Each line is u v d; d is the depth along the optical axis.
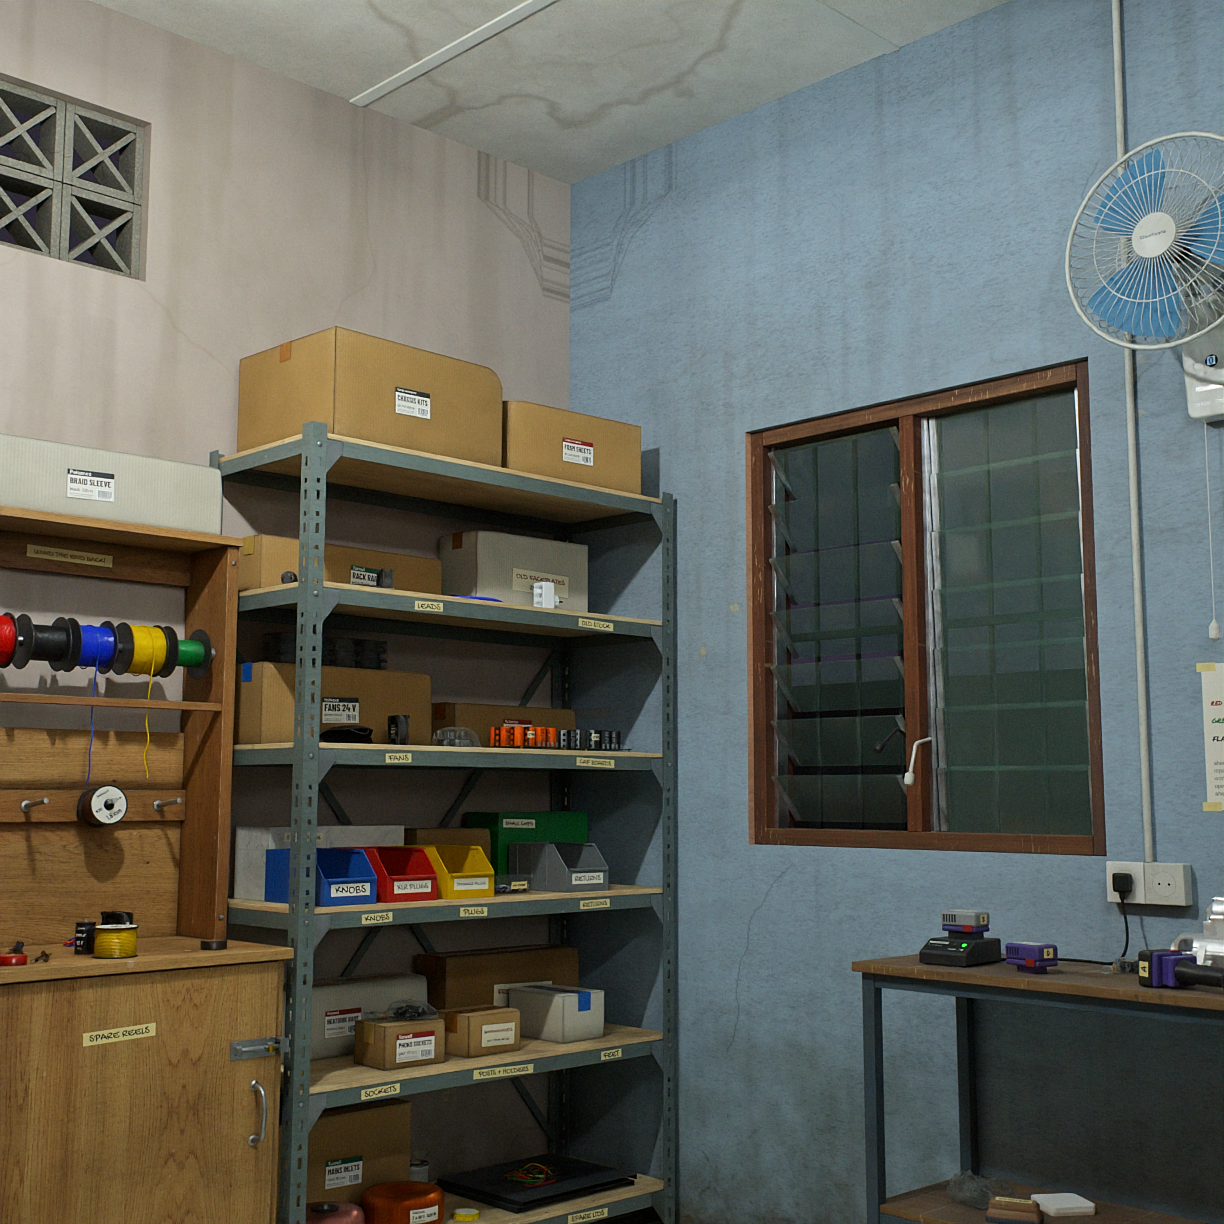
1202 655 3.307
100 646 3.482
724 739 4.267
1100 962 3.345
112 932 3.206
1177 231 3.112
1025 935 3.550
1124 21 3.578
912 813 3.828
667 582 4.480
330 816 4.106
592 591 4.708
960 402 3.834
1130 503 3.438
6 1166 2.959
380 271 4.384
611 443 4.337
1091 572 3.536
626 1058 4.429
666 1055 4.234
